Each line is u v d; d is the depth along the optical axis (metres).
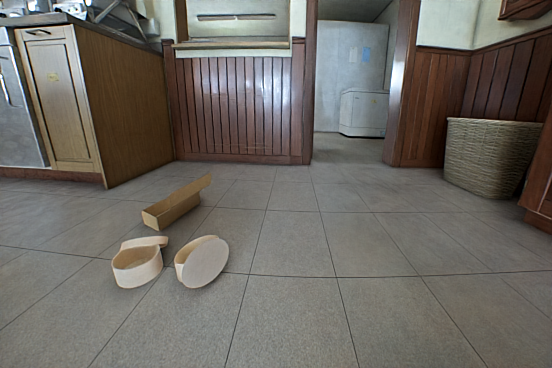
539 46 0.847
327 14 3.851
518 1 0.873
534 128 0.777
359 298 0.414
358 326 0.355
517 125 0.774
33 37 0.719
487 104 1.128
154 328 0.333
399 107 1.353
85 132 0.829
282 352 0.312
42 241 0.517
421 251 0.556
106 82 0.871
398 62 1.361
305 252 0.559
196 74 1.320
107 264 0.463
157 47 1.271
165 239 0.509
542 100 0.838
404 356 0.304
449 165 1.148
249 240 0.603
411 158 1.439
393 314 0.376
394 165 1.451
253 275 0.471
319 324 0.360
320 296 0.420
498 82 1.057
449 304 0.390
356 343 0.326
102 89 0.851
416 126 1.378
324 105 3.649
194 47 1.244
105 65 0.861
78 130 0.820
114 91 0.918
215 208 0.787
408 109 1.350
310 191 0.995
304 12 1.228
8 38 0.700
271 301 0.405
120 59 0.945
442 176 1.260
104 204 0.756
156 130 1.251
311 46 1.260
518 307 0.372
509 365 0.280
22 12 0.801
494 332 0.330
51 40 0.728
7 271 0.407
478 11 1.188
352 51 3.398
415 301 0.401
